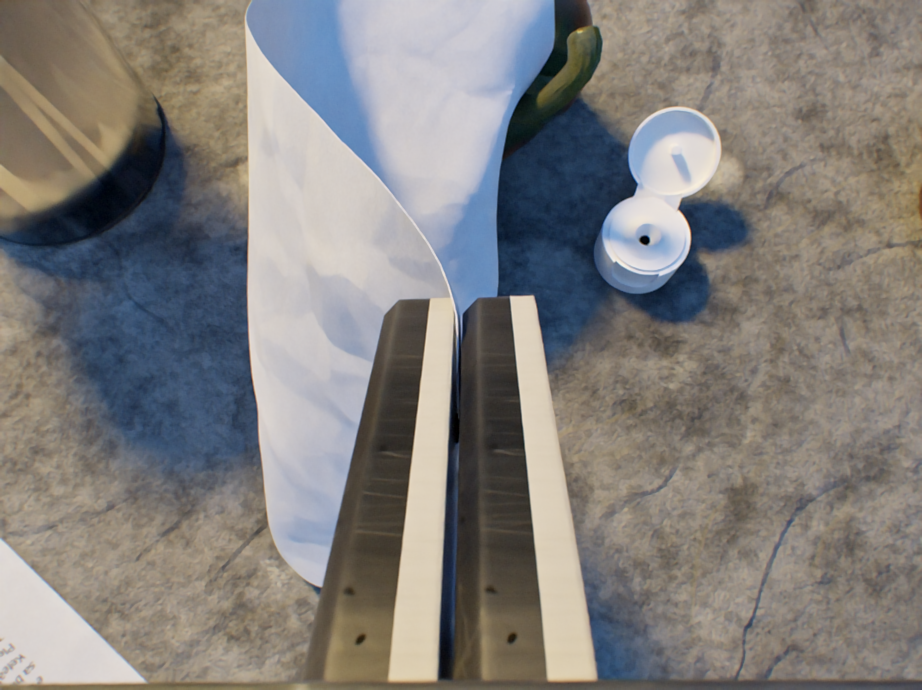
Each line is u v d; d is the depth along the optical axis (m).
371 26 0.195
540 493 0.061
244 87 0.276
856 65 0.277
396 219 0.101
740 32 0.281
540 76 0.232
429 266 0.099
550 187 0.265
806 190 0.264
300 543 0.207
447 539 0.063
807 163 0.267
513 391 0.074
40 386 0.248
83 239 0.259
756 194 0.264
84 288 0.256
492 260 0.223
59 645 0.226
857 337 0.249
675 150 0.237
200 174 0.267
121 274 0.258
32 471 0.241
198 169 0.268
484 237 0.215
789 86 0.275
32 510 0.238
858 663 0.225
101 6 0.286
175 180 0.267
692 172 0.244
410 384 0.076
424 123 0.201
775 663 0.224
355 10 0.193
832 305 0.253
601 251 0.245
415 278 0.106
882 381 0.245
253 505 0.237
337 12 0.192
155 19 0.284
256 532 0.235
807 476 0.238
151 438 0.243
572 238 0.260
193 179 0.267
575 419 0.243
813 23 0.282
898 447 0.240
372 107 0.200
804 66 0.277
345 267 0.124
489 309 0.091
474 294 0.222
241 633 0.227
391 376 0.078
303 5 0.186
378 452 0.067
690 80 0.276
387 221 0.105
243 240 0.261
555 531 0.057
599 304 0.254
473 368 0.080
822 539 0.233
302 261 0.139
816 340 0.249
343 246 0.122
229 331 0.252
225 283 0.257
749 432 0.241
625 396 0.245
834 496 0.236
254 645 0.226
